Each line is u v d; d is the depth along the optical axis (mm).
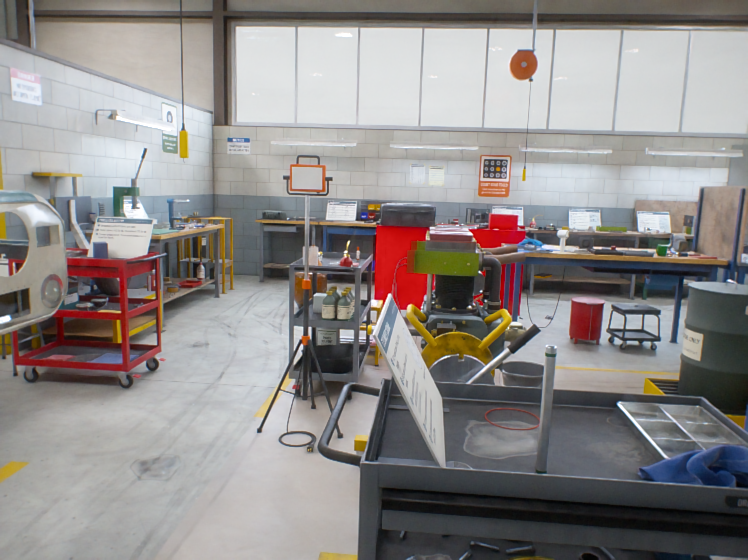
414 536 1577
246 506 2616
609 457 1275
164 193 7301
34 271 2406
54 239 2641
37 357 4194
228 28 8695
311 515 2561
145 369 4448
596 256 5040
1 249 2717
